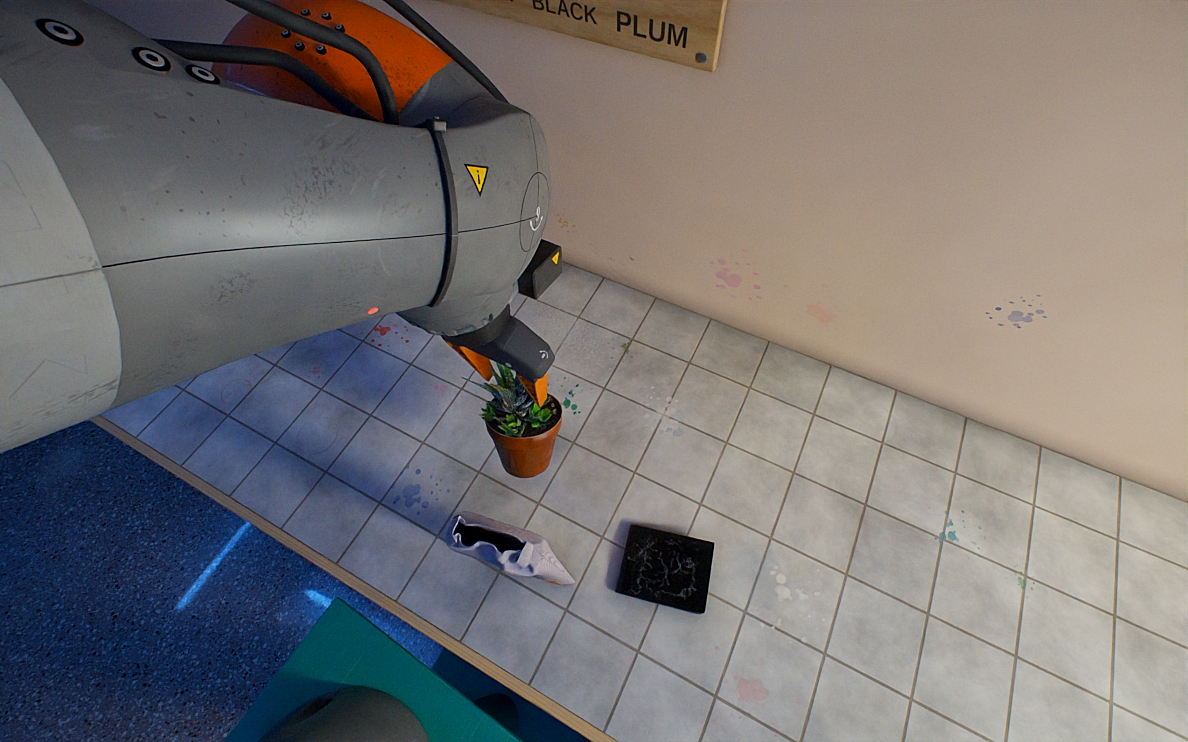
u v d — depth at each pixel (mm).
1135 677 588
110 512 1634
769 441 739
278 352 837
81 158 127
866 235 583
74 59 130
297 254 175
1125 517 673
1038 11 369
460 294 258
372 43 239
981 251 534
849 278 644
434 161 208
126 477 1690
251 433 769
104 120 131
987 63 406
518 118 255
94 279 131
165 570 1543
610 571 660
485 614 640
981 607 627
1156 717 569
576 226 817
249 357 834
